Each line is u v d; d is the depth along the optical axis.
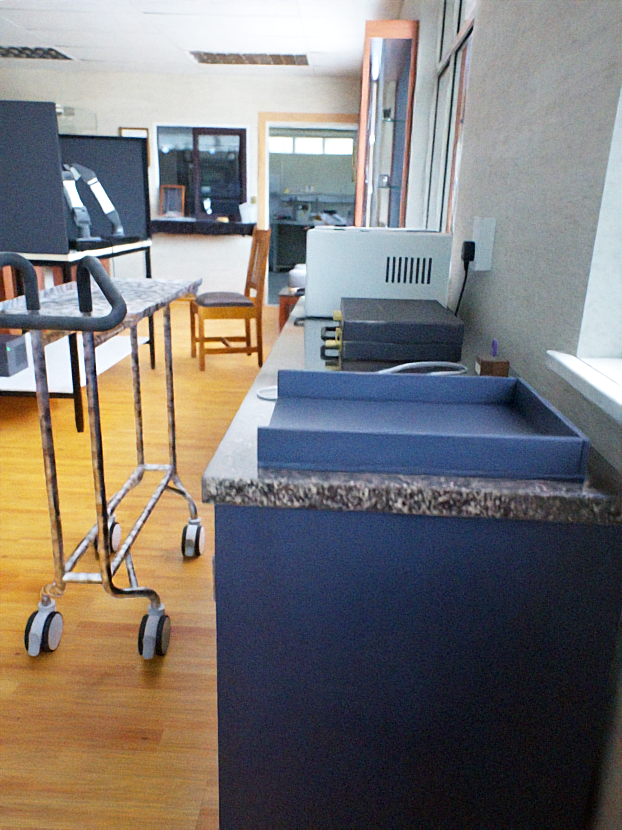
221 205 7.747
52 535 1.583
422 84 3.355
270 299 8.556
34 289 1.405
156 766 1.420
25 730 1.509
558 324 0.966
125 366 4.844
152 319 4.673
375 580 0.674
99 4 4.852
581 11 0.940
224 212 7.769
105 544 1.587
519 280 1.192
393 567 0.668
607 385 0.741
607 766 0.744
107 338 1.534
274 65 6.684
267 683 0.720
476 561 0.660
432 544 0.658
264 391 0.948
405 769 0.745
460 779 0.744
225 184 7.673
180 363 4.983
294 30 5.369
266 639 0.703
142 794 1.354
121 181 4.440
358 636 0.695
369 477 0.654
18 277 4.623
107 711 1.567
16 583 2.076
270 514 0.658
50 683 1.654
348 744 0.739
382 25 3.332
